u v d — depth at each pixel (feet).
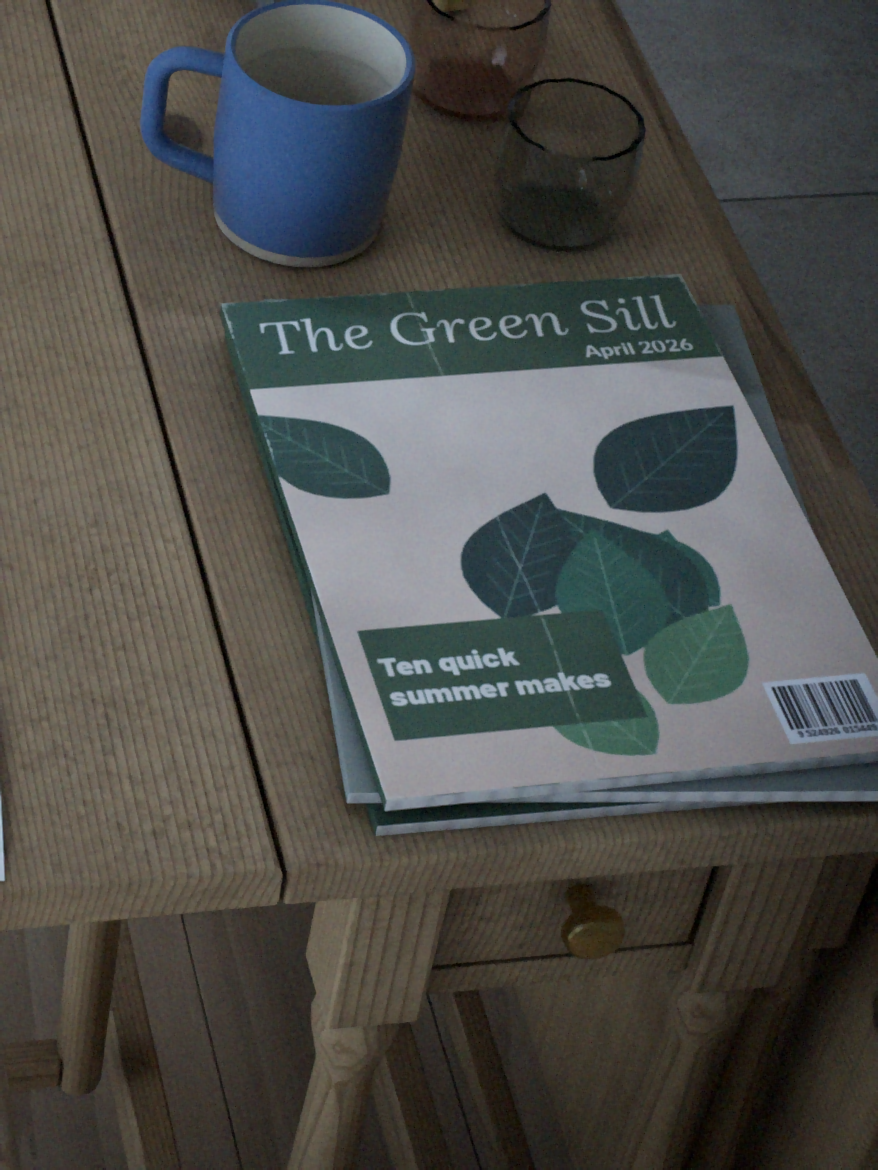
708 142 8.862
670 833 3.625
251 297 4.318
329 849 3.565
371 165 4.254
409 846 3.577
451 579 3.835
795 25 9.358
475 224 4.484
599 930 3.831
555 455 4.026
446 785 3.574
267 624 3.833
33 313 4.256
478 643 3.754
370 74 4.389
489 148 4.629
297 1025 6.378
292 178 4.242
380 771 3.583
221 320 4.274
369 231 4.374
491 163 4.601
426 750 3.614
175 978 6.445
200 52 4.291
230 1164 6.108
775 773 3.655
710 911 3.974
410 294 4.256
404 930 3.854
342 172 4.237
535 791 3.591
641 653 3.762
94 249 4.372
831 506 4.080
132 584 3.869
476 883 3.618
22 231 4.392
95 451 4.051
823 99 9.071
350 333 4.182
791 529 3.953
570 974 4.037
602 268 4.429
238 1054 6.311
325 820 3.598
